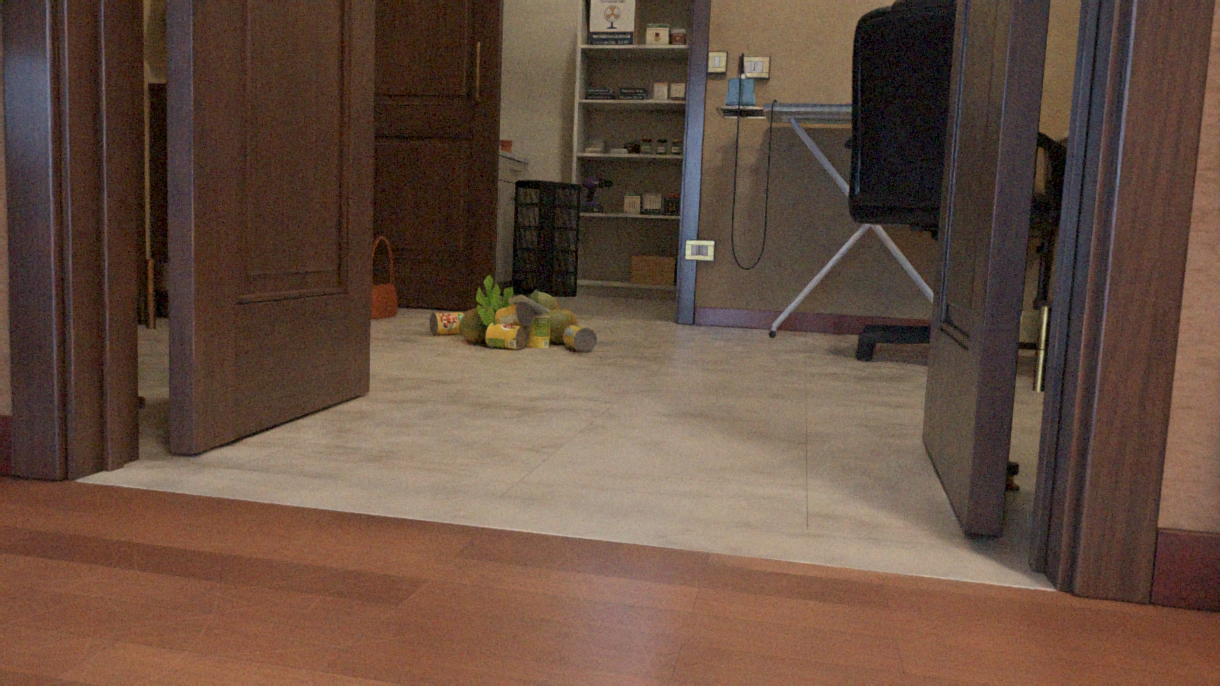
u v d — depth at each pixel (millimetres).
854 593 923
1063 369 977
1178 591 918
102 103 1193
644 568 968
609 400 1975
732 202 3840
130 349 1283
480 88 3954
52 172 1148
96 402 1227
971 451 1107
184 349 1318
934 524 1170
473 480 1286
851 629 835
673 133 5729
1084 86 946
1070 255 964
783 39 3734
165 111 3162
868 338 2849
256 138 1449
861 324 3767
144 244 3183
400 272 4114
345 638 772
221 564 928
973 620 867
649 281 5559
